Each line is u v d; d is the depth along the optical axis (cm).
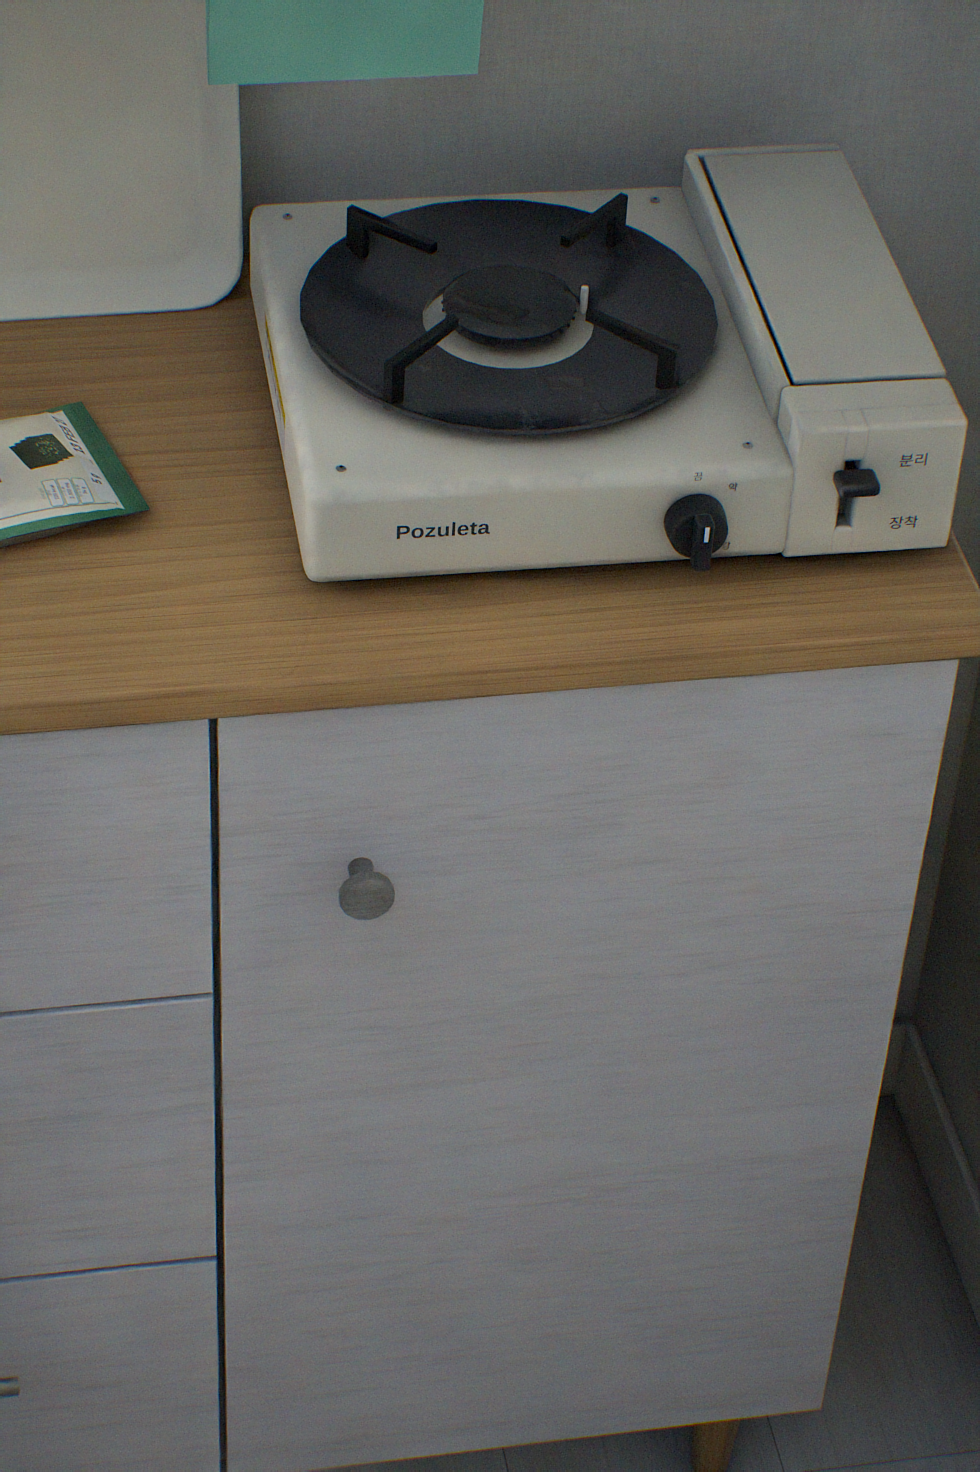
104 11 174.7
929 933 237.5
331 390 164.8
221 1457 202.9
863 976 181.1
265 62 161.6
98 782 161.3
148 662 158.6
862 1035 184.4
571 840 170.0
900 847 174.8
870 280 171.2
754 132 189.3
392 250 174.8
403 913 171.3
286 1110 179.8
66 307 181.7
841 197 177.6
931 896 235.1
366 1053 177.9
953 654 164.7
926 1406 225.2
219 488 170.0
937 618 164.3
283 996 173.8
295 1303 191.1
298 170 185.4
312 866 167.8
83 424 171.6
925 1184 241.0
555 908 173.1
